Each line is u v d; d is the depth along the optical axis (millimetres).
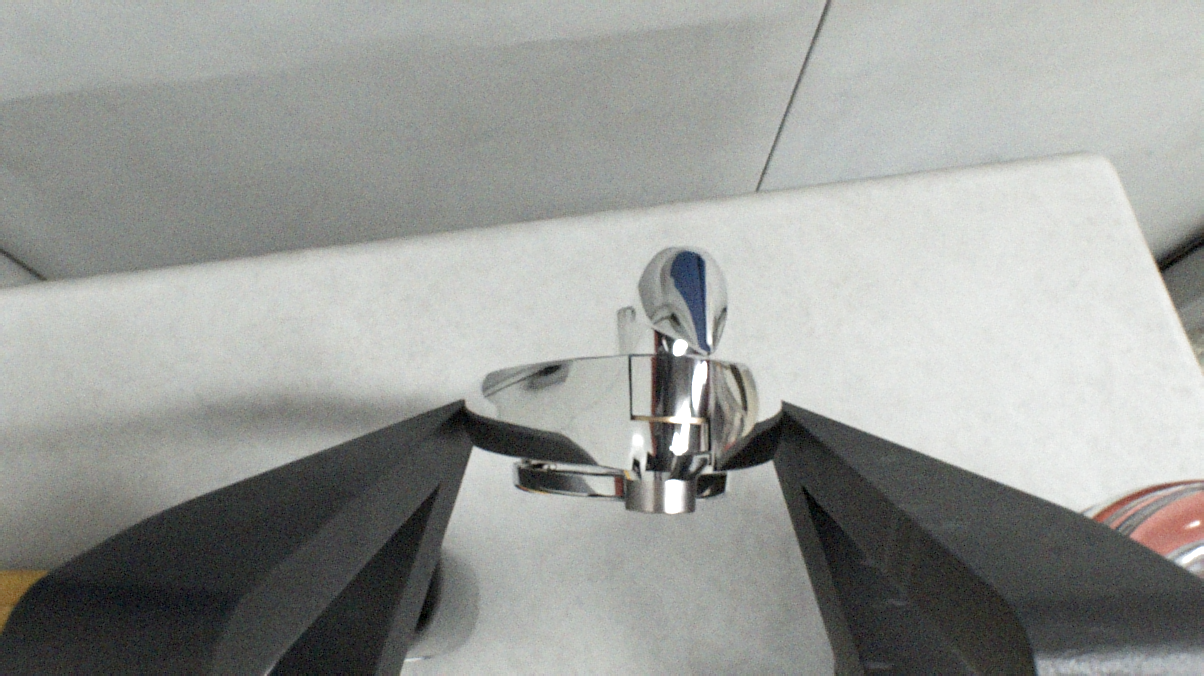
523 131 676
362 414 347
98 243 736
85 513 330
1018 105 755
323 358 355
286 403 348
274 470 104
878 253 378
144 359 353
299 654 108
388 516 107
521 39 575
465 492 336
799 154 777
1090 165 396
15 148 601
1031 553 80
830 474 115
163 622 71
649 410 97
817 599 123
